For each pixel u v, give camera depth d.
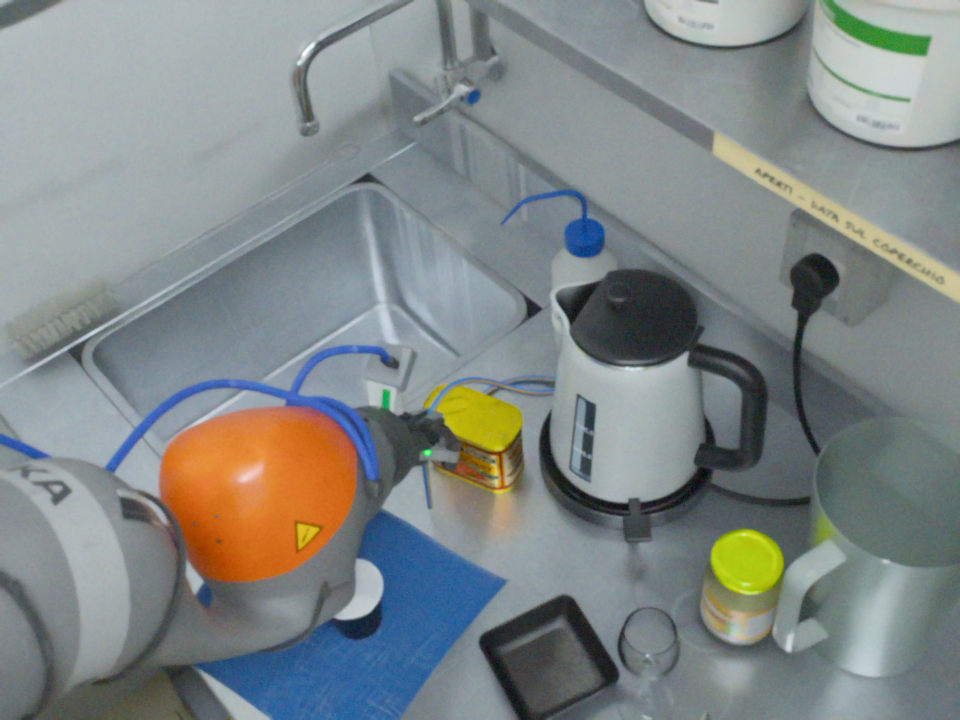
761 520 1.170
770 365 1.228
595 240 1.198
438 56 1.450
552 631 1.106
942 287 0.674
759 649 1.083
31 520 0.641
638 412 1.067
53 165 1.347
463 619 1.120
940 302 1.018
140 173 1.431
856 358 1.144
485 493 1.212
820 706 1.046
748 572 1.012
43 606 0.625
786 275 1.076
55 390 1.341
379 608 1.098
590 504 1.179
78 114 1.332
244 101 1.474
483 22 1.297
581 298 1.113
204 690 1.888
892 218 0.690
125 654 0.688
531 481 1.218
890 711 1.039
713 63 0.796
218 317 1.500
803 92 0.770
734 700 1.054
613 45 0.817
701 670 1.074
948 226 0.683
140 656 0.702
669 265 1.278
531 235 1.452
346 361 1.633
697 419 1.125
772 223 1.131
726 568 1.015
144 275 1.452
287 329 1.599
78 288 1.401
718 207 1.182
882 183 0.710
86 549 0.652
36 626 0.618
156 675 2.043
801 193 0.721
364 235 1.592
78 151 1.358
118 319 1.410
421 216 1.489
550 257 1.425
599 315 1.059
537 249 1.436
